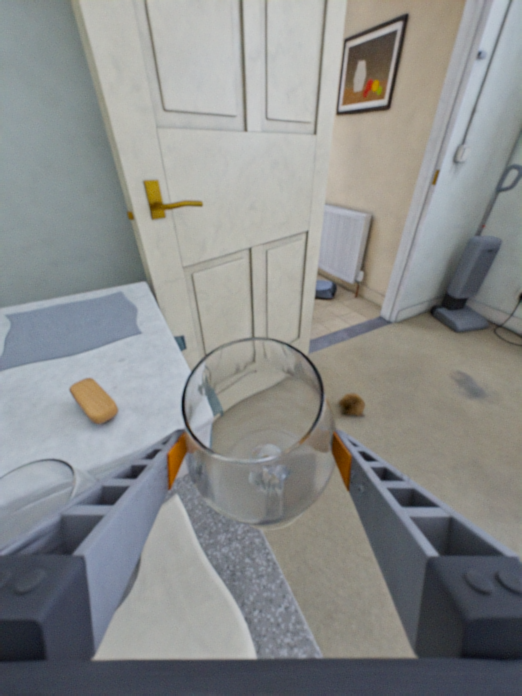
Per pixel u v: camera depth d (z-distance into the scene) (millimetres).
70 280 1012
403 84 1806
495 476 1212
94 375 490
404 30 1704
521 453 1303
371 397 1597
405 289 2104
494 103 1572
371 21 1865
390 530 77
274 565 275
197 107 743
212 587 260
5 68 704
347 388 1657
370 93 2007
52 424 403
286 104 939
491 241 1917
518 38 1422
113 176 919
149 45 624
